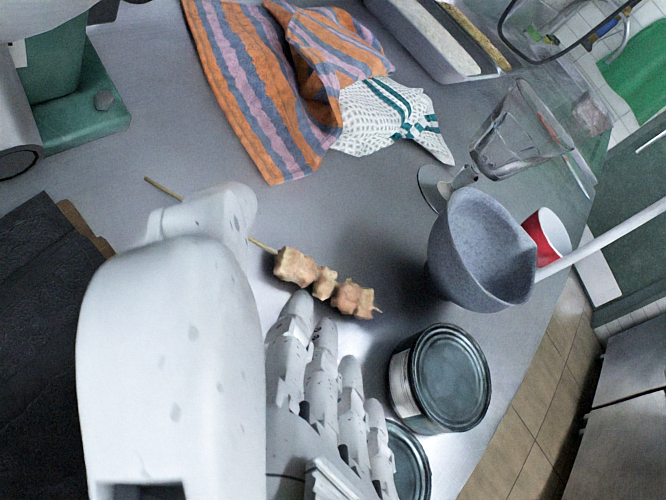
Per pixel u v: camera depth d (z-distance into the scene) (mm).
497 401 349
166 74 314
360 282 325
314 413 123
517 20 1318
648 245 2156
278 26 399
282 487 68
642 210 2144
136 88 290
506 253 372
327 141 315
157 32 330
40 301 178
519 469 1508
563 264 551
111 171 250
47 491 142
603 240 2395
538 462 1589
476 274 379
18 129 125
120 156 259
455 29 662
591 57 1790
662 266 2104
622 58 1656
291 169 335
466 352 311
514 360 388
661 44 1500
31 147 131
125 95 282
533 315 444
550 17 1543
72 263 197
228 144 317
